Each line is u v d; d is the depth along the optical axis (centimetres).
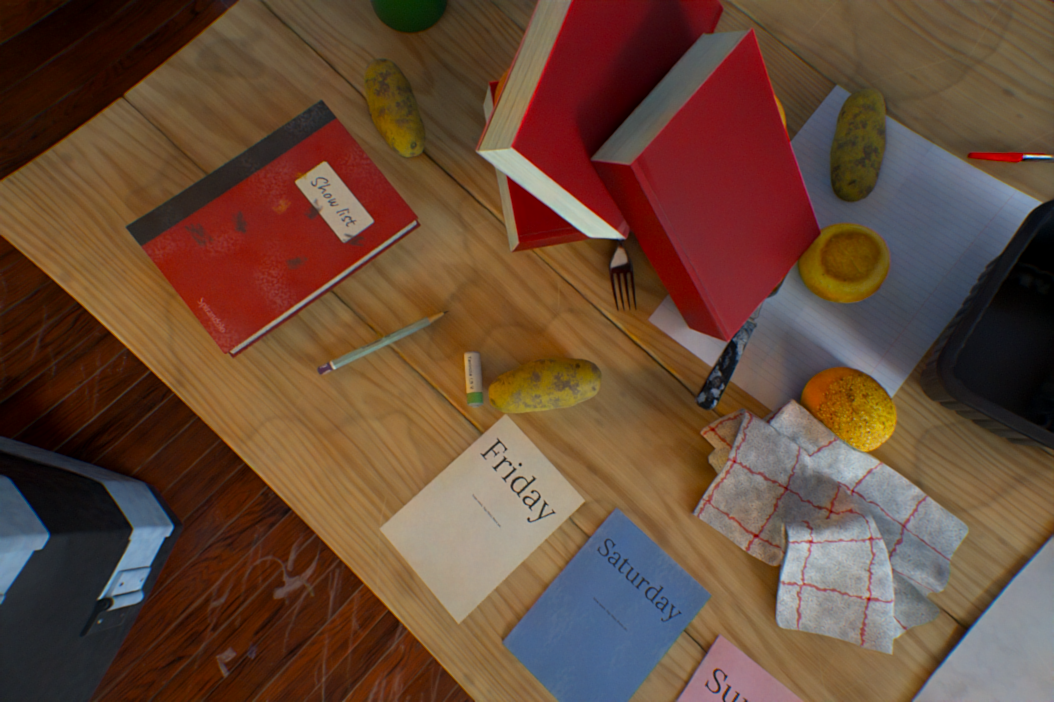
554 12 48.1
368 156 63.8
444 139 66.1
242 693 126.3
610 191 51.6
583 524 58.8
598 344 62.0
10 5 153.0
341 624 128.5
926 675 56.6
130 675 127.1
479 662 56.6
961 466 59.9
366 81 64.3
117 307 62.7
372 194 63.0
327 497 59.3
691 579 57.8
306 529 131.9
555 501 59.1
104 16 153.2
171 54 151.8
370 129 66.3
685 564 58.2
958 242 63.8
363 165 63.6
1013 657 56.8
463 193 65.0
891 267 63.4
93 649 120.1
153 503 126.8
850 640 55.8
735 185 52.8
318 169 63.5
